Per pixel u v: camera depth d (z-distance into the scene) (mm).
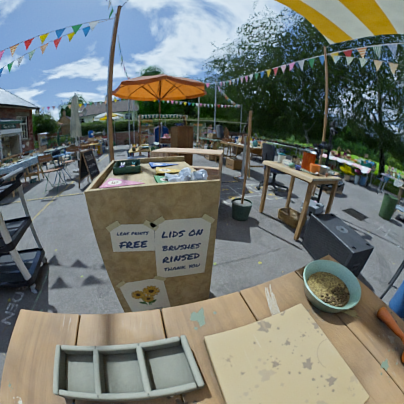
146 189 512
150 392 101
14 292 799
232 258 1497
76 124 4039
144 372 122
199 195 570
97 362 120
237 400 99
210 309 233
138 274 630
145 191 513
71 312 844
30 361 94
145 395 97
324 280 253
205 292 786
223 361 147
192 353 151
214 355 155
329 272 268
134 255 590
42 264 1178
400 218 2116
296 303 229
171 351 163
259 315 218
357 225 1973
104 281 1162
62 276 1116
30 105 4874
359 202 2889
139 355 140
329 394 75
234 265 1413
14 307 684
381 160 6474
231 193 3020
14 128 3748
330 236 1204
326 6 581
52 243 1482
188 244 636
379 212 2262
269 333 177
